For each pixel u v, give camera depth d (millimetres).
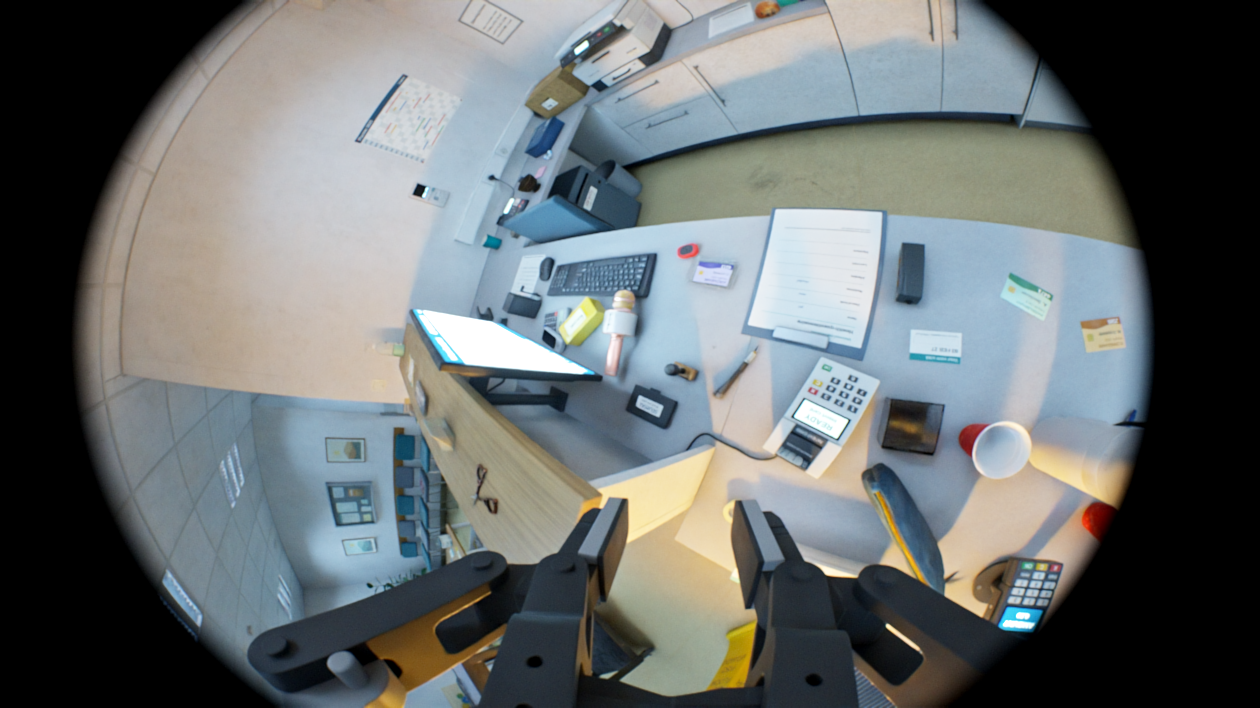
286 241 851
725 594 979
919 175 711
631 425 680
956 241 270
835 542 327
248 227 692
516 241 1352
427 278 1419
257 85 410
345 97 765
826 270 430
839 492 353
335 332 1126
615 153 1752
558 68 1167
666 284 679
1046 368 157
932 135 628
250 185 630
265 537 1526
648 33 770
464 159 1350
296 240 886
